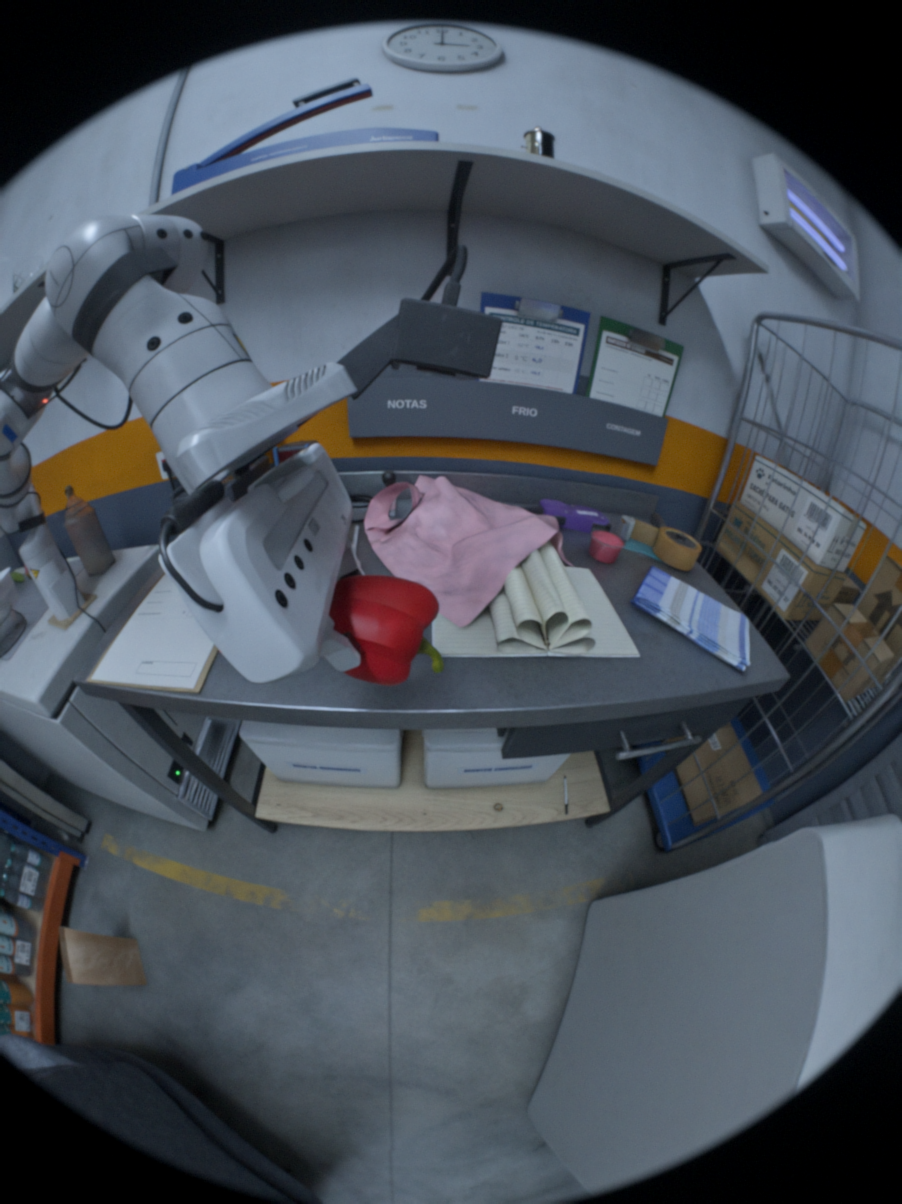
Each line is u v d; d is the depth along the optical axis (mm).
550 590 390
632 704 363
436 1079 334
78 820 738
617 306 455
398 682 244
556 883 847
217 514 129
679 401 585
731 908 273
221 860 854
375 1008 539
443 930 751
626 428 636
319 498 224
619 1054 208
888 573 268
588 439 666
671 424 631
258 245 358
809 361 360
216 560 112
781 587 519
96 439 590
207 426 97
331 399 127
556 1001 527
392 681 241
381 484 761
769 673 376
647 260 351
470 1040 450
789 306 271
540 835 984
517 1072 333
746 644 393
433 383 598
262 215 274
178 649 400
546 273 428
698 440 645
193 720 915
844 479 513
